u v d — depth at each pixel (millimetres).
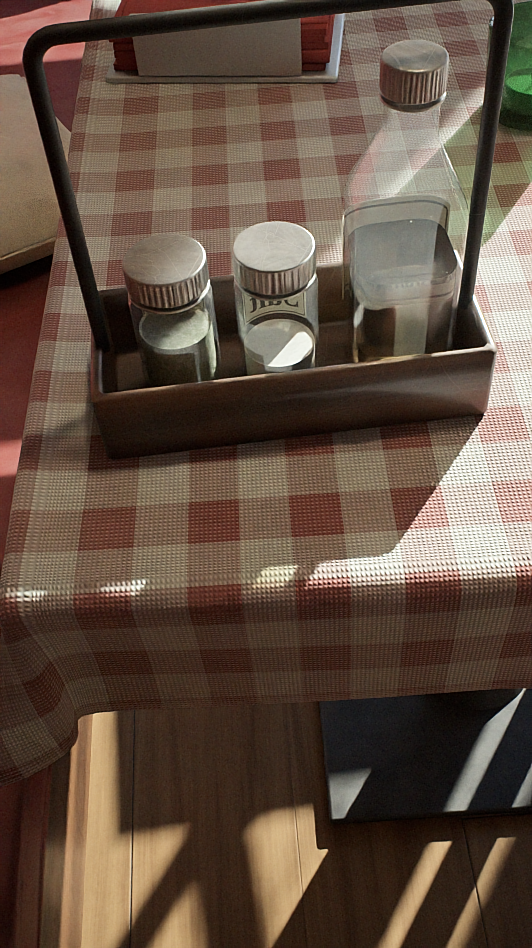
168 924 1046
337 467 480
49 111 386
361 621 445
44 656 461
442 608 439
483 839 1085
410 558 440
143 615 438
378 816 1095
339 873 1070
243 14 365
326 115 696
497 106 407
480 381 478
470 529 449
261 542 451
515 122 676
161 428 477
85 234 618
